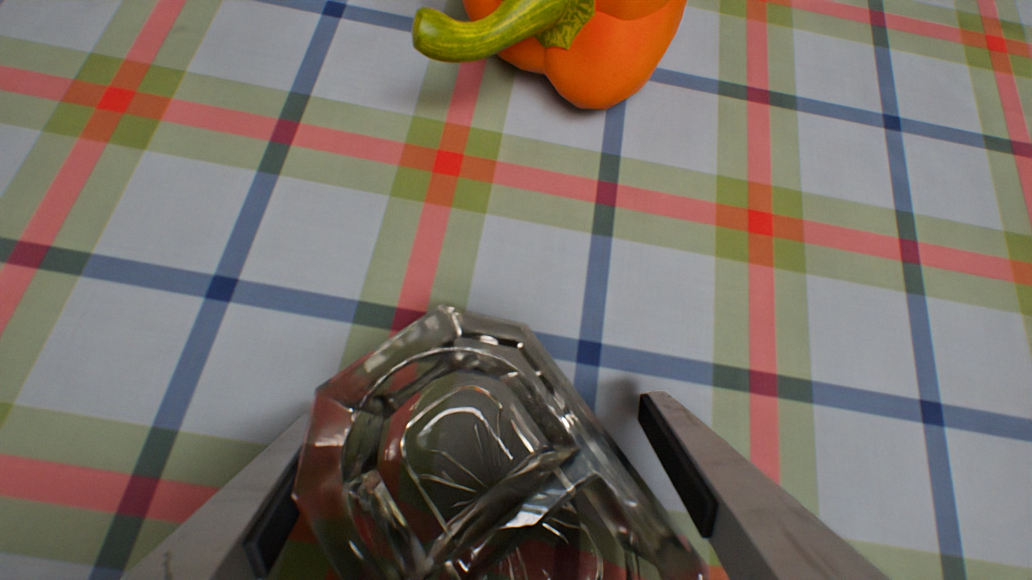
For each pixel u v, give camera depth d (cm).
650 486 9.9
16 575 8.4
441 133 12.3
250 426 9.5
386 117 12.3
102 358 9.7
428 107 12.5
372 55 12.9
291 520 7.1
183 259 10.5
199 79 12.1
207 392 9.7
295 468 7.4
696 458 7.3
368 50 12.9
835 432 10.7
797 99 13.9
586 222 11.9
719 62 14.1
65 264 10.2
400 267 11.0
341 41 12.9
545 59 11.3
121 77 11.9
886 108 14.2
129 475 9.0
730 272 11.8
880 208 12.9
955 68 15.1
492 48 9.2
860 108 14.1
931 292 12.2
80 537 8.6
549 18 9.3
